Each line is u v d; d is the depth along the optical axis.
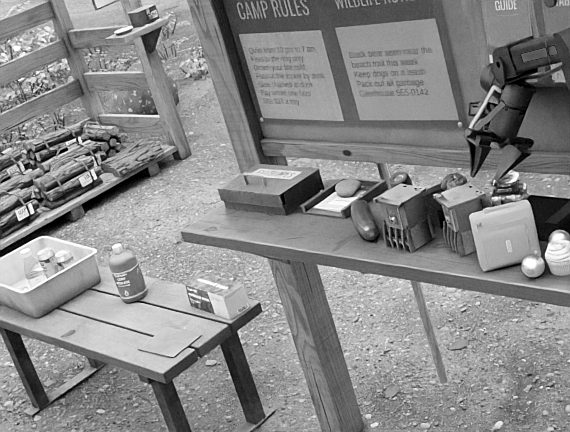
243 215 2.534
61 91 6.600
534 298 1.827
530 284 1.825
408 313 3.749
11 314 3.589
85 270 3.574
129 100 7.349
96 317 3.364
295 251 2.263
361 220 2.196
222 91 2.707
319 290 2.956
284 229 2.378
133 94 7.336
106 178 6.026
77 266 3.547
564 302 1.782
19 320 3.520
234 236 2.424
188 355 2.949
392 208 2.068
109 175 6.065
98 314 3.381
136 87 6.300
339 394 3.063
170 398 3.062
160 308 3.289
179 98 7.757
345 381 3.077
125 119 6.561
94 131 6.416
